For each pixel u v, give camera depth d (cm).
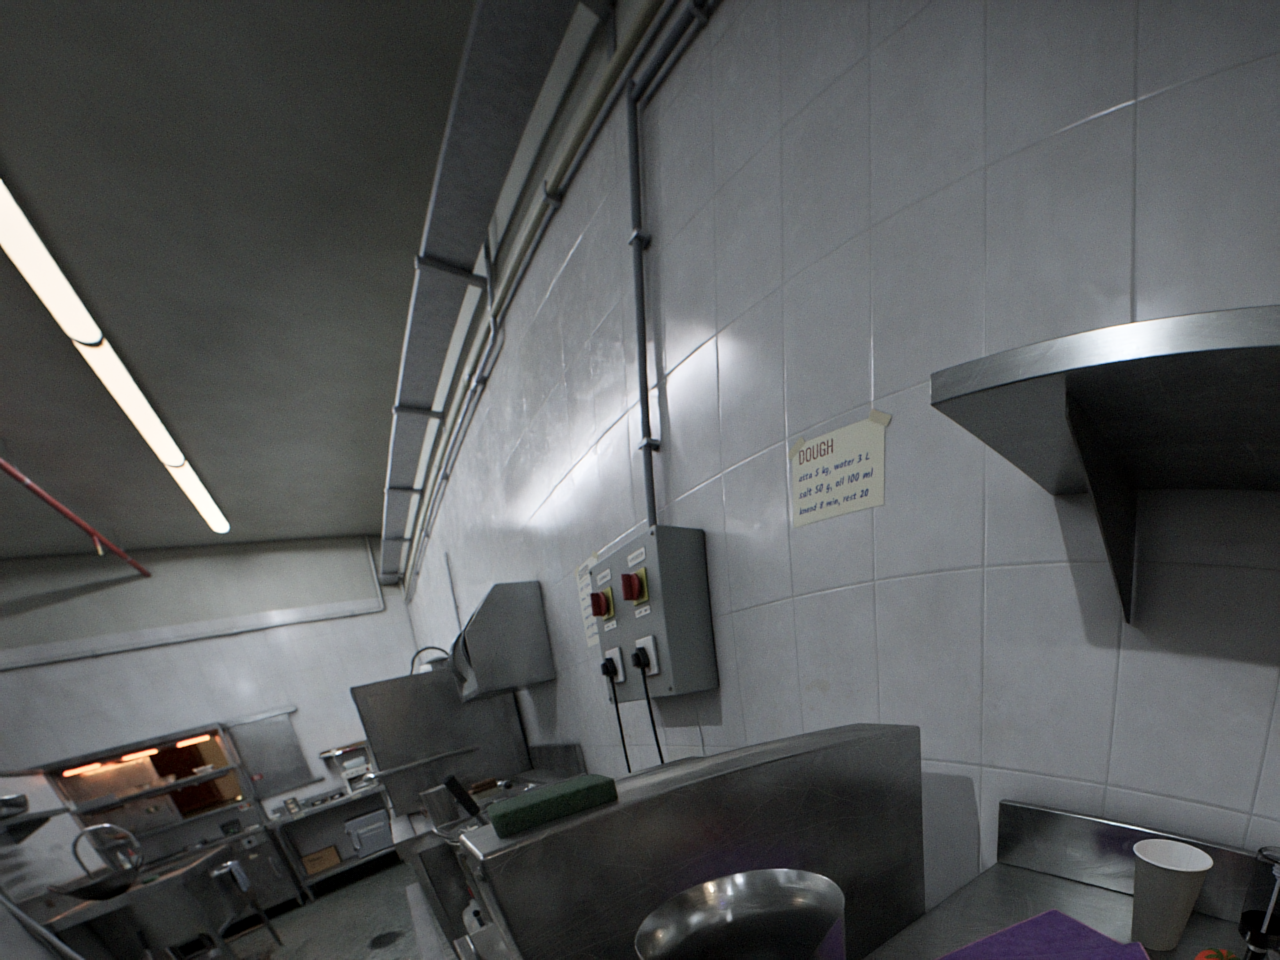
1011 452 36.7
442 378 105.4
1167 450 32.6
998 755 70.9
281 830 258.7
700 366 58.1
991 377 24.9
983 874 71.5
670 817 36.4
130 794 139.8
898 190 31.1
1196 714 53.6
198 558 141.2
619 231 46.3
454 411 104.1
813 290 43.5
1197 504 41.3
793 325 47.9
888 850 64.3
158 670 143.4
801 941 28.5
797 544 69.5
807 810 49.9
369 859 314.1
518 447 97.2
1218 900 59.3
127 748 132.0
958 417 29.9
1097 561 50.4
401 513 180.6
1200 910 61.3
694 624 84.8
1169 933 52.0
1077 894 66.1
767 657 85.0
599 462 82.6
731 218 39.5
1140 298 30.7
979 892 66.4
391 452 125.5
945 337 41.8
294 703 241.3
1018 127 22.6
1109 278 30.6
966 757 73.8
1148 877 49.6
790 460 61.6
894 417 51.1
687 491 74.7
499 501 117.5
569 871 30.1
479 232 51.7
